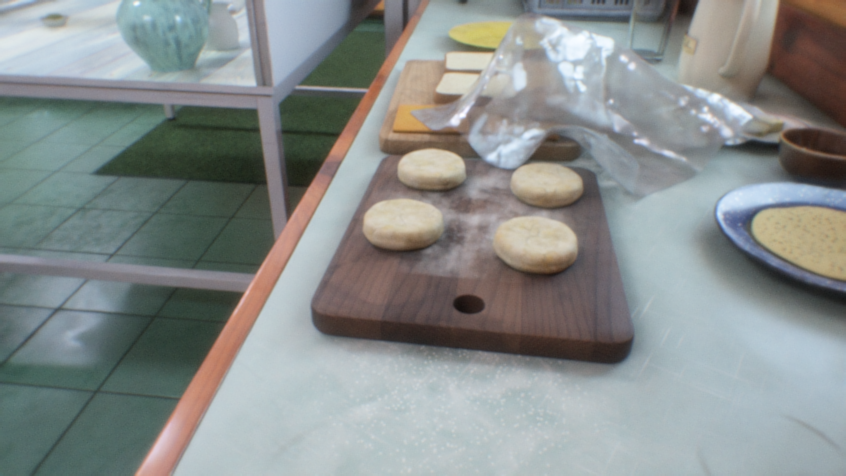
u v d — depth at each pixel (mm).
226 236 2258
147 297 1930
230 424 340
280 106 3505
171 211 2420
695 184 613
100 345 1733
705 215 557
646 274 473
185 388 1592
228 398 357
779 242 482
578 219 509
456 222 502
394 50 1066
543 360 388
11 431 1464
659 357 391
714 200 583
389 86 885
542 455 324
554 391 365
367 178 617
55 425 1481
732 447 330
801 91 860
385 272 438
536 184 529
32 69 1426
